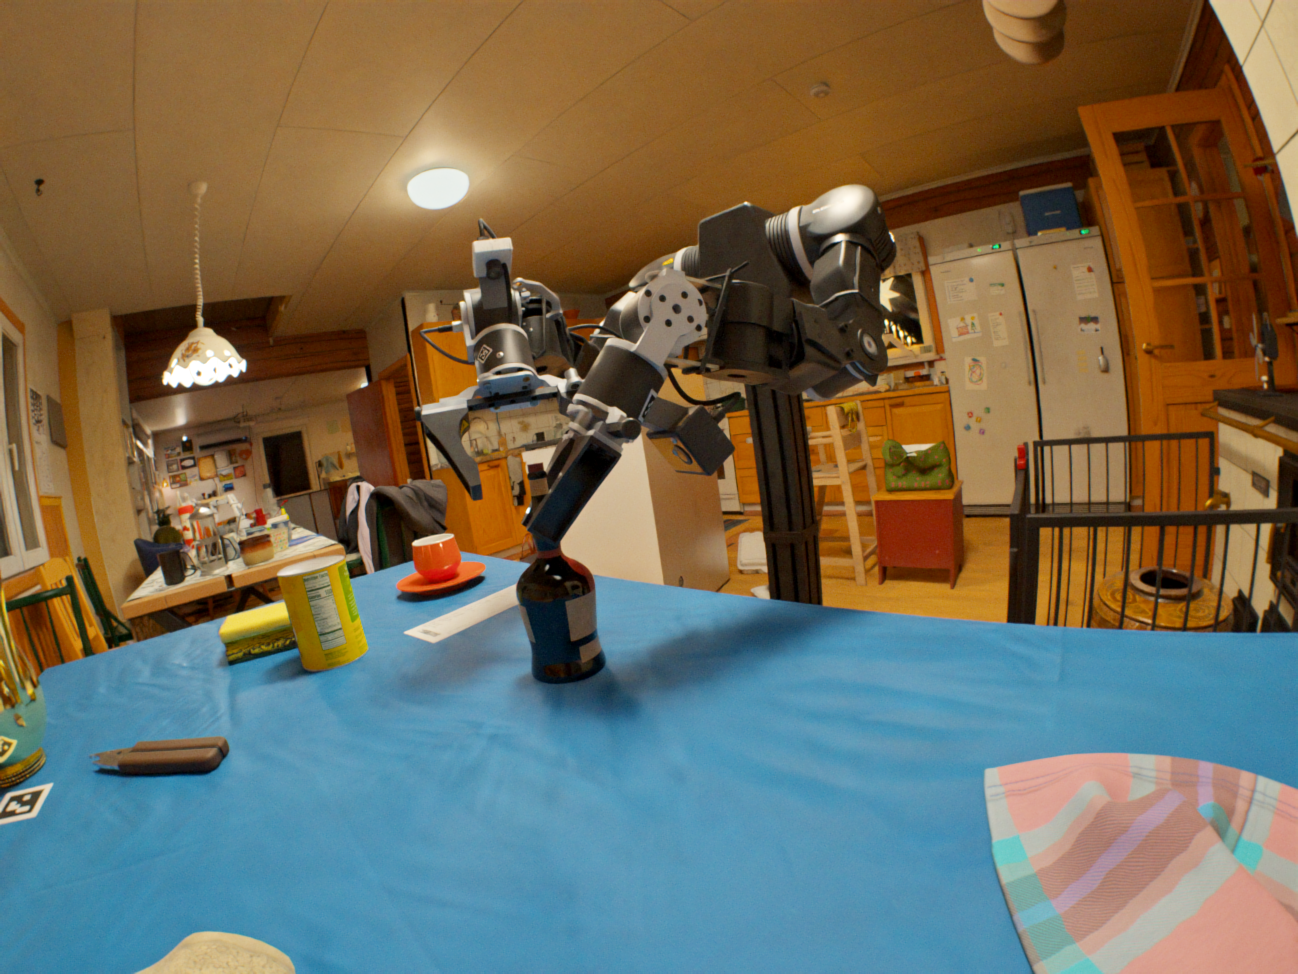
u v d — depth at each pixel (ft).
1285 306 2.524
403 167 7.486
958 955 0.350
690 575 8.275
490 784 0.891
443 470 14.216
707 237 2.196
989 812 0.529
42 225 4.480
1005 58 4.888
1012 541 2.399
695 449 1.296
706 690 1.116
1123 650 0.722
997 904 0.389
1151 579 2.810
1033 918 0.339
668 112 7.235
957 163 9.058
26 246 4.641
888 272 11.663
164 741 0.992
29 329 5.690
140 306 8.846
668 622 1.554
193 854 0.652
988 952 0.334
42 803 0.684
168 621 4.116
